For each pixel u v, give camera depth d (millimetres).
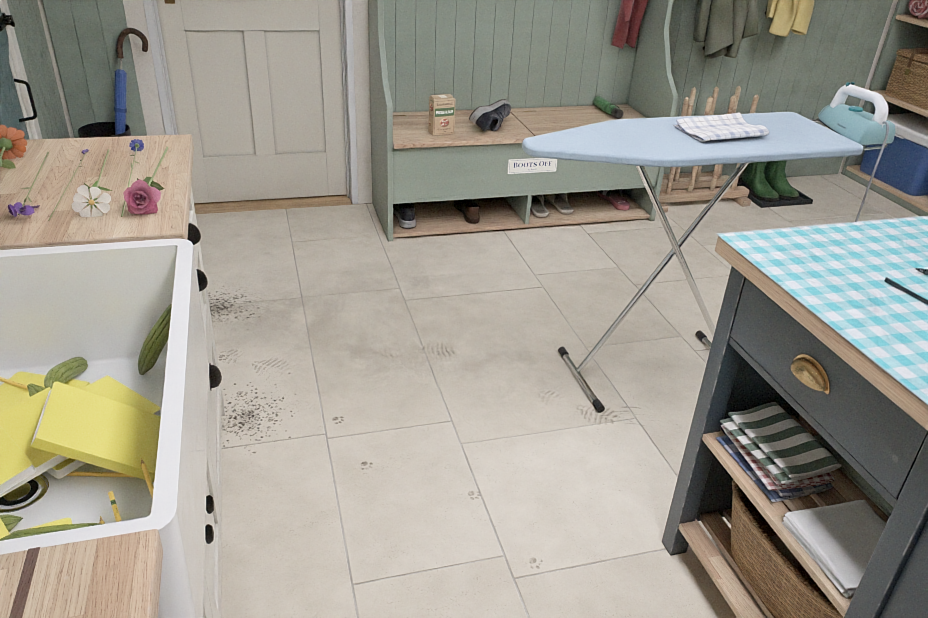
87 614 783
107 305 1525
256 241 3503
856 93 2377
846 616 1421
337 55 3622
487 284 3267
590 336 2959
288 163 3825
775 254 1566
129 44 3260
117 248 1474
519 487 2244
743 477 1715
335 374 2669
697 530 1976
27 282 1460
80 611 786
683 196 4043
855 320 1356
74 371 1484
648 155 2135
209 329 2176
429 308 3077
